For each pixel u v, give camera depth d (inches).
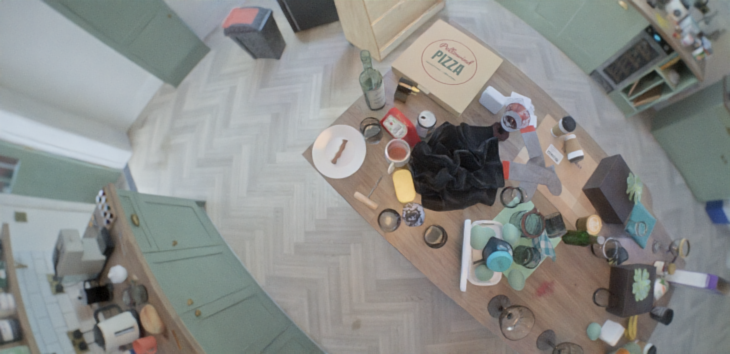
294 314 61.25
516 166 32.50
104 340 18.70
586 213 31.24
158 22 51.55
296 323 60.72
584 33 63.26
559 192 31.78
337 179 32.46
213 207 66.98
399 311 61.79
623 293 25.73
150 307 26.87
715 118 43.12
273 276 63.31
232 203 67.28
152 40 53.89
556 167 32.57
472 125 33.89
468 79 33.32
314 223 66.36
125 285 28.46
